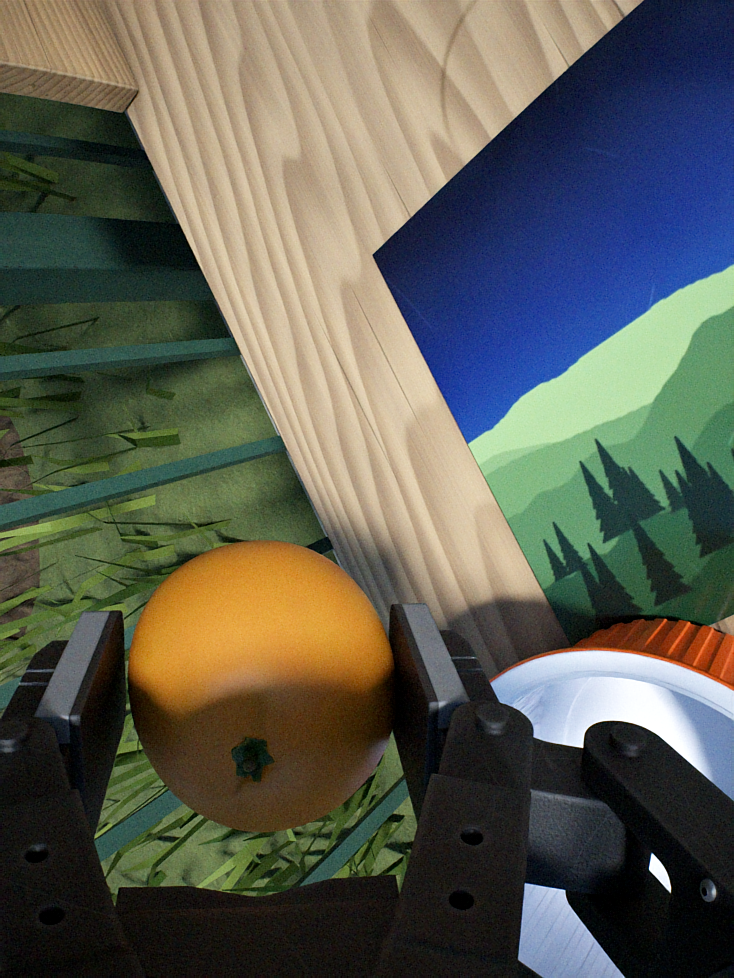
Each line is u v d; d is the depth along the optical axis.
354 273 0.385
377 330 0.382
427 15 0.344
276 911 0.082
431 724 0.122
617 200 0.310
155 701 0.132
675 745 0.328
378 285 0.378
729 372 0.297
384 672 0.144
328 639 0.135
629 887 0.110
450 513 0.375
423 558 0.387
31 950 0.067
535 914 0.329
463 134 0.343
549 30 0.316
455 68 0.341
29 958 0.066
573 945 0.325
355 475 0.403
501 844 0.084
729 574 0.308
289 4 0.382
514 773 0.104
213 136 0.421
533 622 0.359
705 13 0.281
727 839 0.092
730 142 0.285
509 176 0.333
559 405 0.336
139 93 0.447
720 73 0.282
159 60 0.435
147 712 0.133
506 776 0.103
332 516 0.415
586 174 0.316
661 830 0.095
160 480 0.748
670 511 0.317
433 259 0.359
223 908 0.083
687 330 0.303
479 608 0.374
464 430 0.363
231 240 0.425
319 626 0.136
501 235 0.339
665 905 0.109
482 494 0.364
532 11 0.318
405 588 0.396
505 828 0.086
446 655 0.135
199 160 0.429
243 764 0.126
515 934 0.073
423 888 0.078
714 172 0.289
